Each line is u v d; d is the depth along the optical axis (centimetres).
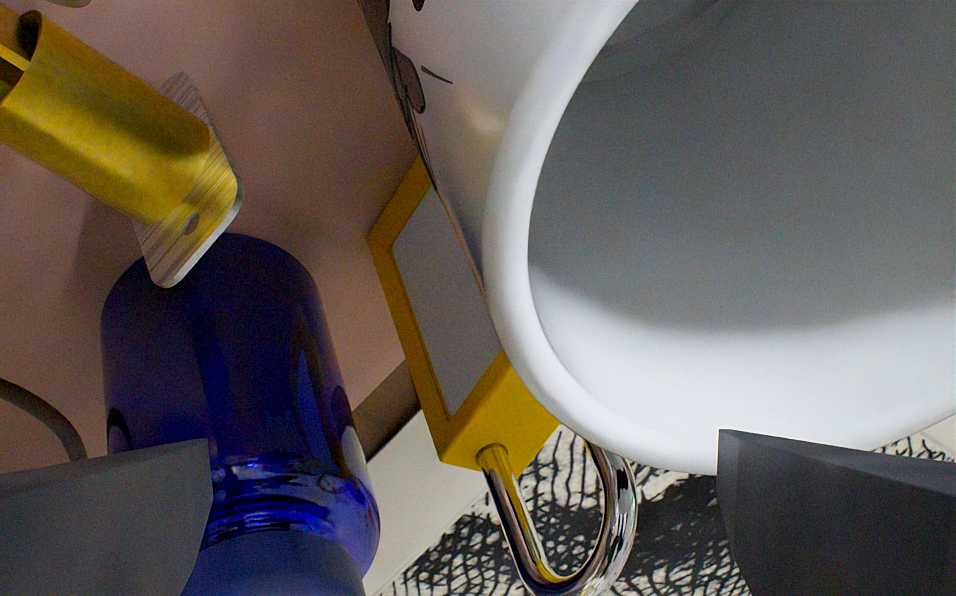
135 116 24.0
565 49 14.5
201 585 23.6
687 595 44.2
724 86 27.4
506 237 15.9
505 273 16.3
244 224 30.7
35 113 22.9
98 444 33.8
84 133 23.4
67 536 14.5
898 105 24.0
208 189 24.5
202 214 24.2
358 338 33.7
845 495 14.2
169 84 27.7
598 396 18.9
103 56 24.1
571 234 23.5
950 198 22.4
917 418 20.6
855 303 22.4
